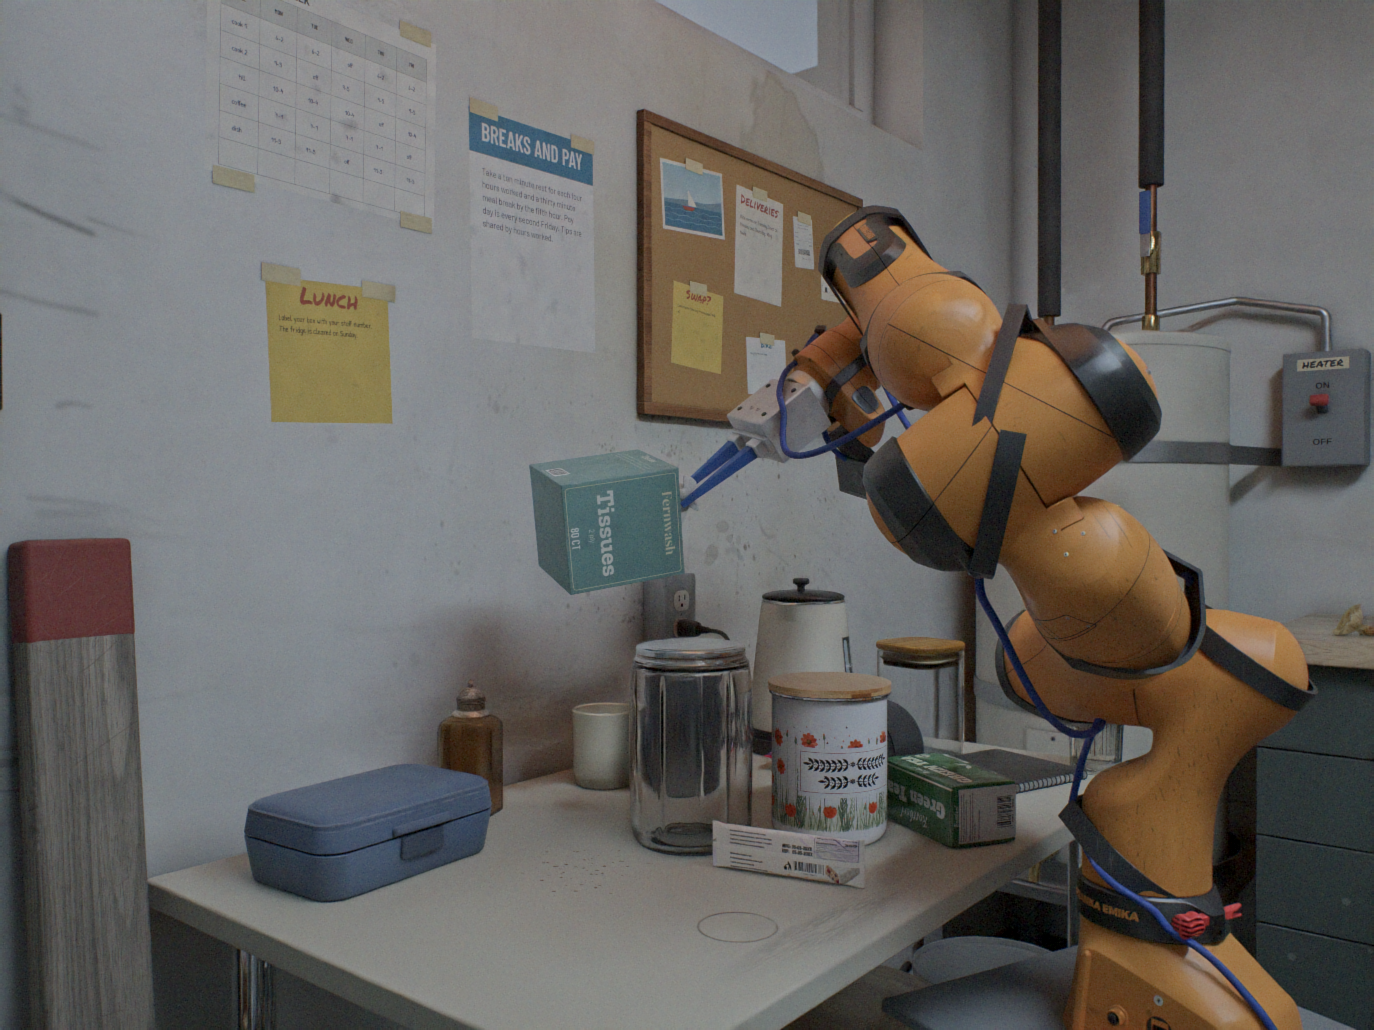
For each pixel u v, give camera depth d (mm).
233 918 942
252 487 1137
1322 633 1875
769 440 1195
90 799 957
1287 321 2255
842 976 856
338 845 970
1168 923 954
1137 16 2434
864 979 1509
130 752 986
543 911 956
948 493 791
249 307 1133
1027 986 1119
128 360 1040
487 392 1377
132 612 1000
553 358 1464
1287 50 2251
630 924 926
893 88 2306
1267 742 1855
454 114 1336
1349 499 2189
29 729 932
